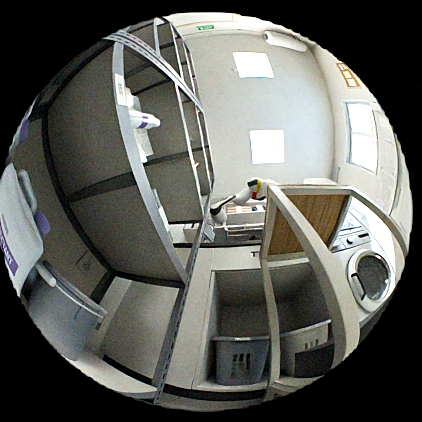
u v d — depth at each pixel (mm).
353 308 61
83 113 185
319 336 255
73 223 372
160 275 474
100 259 480
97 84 145
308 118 1542
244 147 2062
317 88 1132
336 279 107
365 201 249
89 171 272
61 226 319
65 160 259
